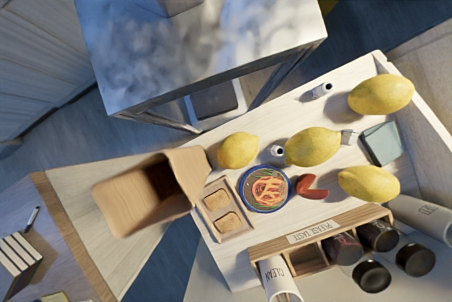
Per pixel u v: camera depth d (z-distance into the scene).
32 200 0.359
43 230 0.367
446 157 0.188
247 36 0.232
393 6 0.921
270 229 0.286
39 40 0.701
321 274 0.270
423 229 0.195
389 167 0.245
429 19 0.896
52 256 0.375
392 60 0.352
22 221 0.374
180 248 1.369
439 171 0.203
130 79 0.264
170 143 1.252
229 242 0.300
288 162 0.241
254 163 0.274
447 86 0.270
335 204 0.265
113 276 0.432
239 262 0.303
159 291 1.466
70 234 0.380
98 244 0.435
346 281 0.240
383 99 0.181
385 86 0.176
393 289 0.198
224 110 0.923
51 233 0.365
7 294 0.335
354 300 0.211
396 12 0.924
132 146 1.299
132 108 0.283
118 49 0.260
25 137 1.439
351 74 0.235
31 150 1.449
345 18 0.976
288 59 0.270
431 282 0.181
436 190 0.217
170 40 0.247
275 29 0.225
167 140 1.252
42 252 0.379
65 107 1.335
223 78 0.275
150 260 1.429
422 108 0.197
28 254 0.362
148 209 0.183
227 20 0.232
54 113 1.358
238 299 0.298
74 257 0.366
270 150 0.254
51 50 0.779
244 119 0.266
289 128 0.258
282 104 0.255
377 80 0.184
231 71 0.252
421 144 0.214
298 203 0.273
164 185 0.246
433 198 0.225
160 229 0.730
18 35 0.631
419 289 0.182
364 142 0.244
